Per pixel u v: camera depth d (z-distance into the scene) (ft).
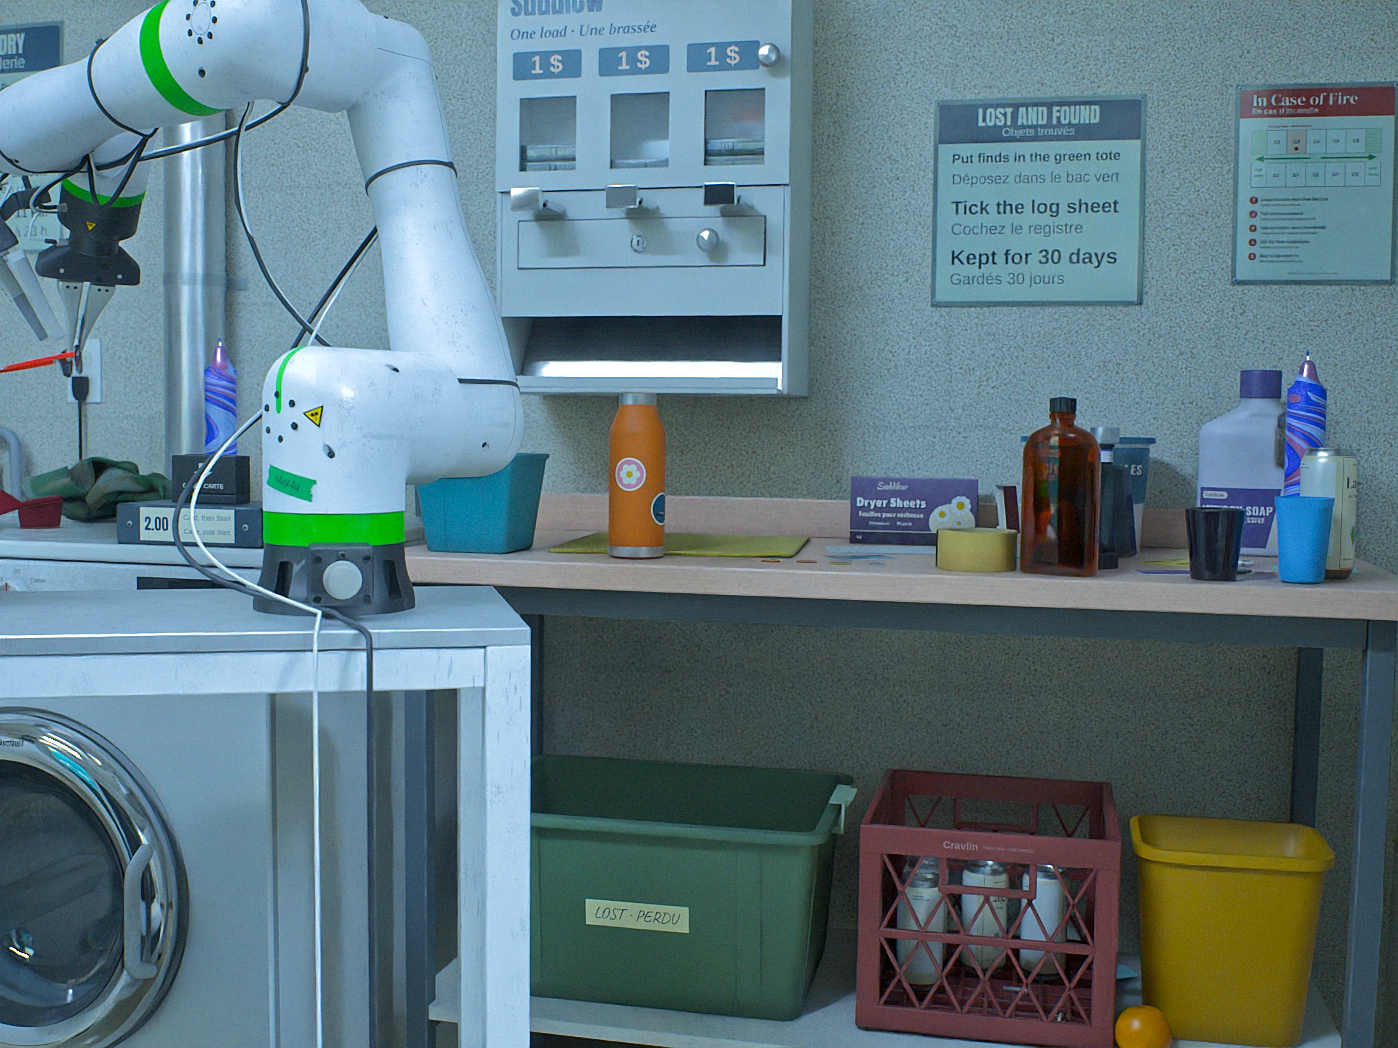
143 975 5.743
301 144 8.250
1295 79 7.014
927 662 7.601
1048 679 7.461
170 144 8.065
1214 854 6.106
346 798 6.486
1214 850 6.660
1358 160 6.961
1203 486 6.884
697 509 7.769
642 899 6.512
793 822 7.426
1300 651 7.000
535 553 6.506
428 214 5.132
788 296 6.998
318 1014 4.126
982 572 5.895
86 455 8.694
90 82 5.120
